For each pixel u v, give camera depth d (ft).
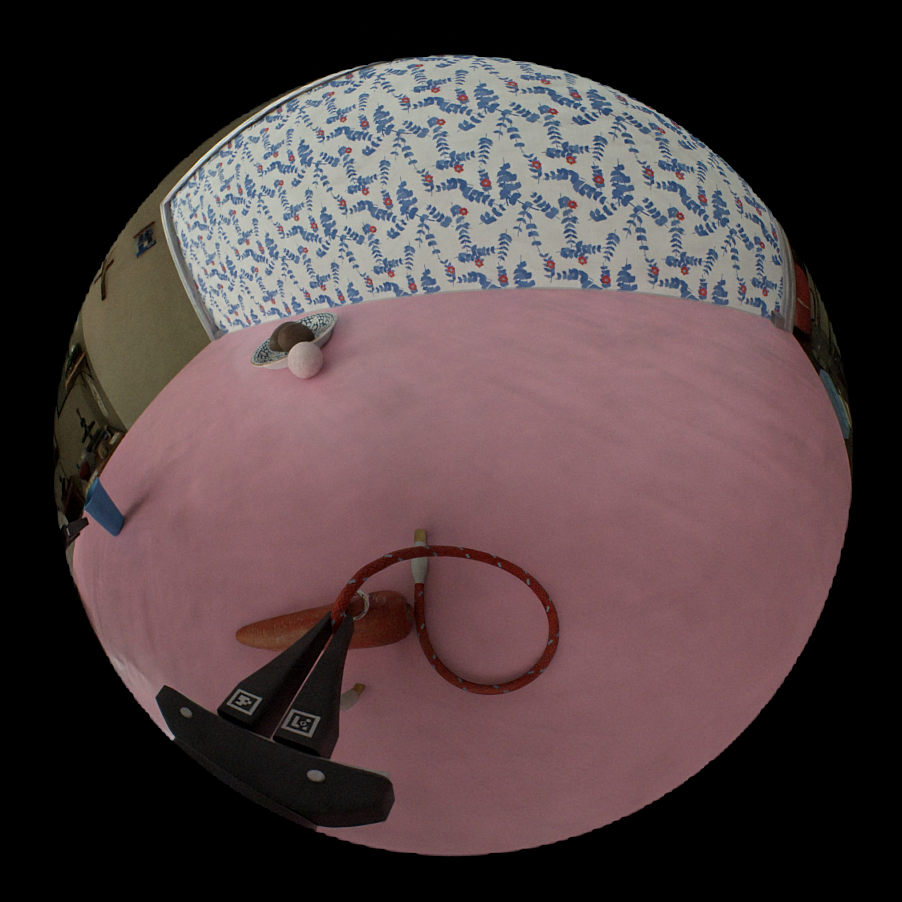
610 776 0.404
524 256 1.811
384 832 0.352
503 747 0.527
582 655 0.635
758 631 0.498
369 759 0.537
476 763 0.509
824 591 0.383
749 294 1.338
